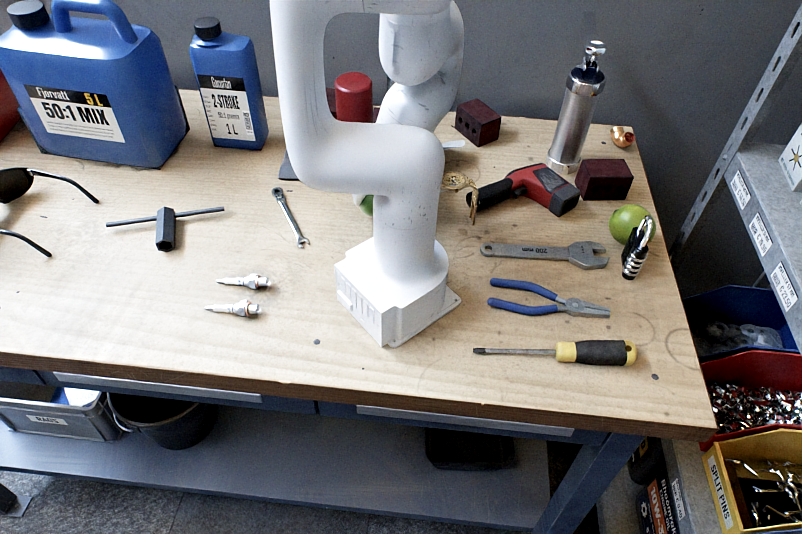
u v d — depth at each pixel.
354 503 1.316
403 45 0.637
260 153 1.049
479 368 0.754
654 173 1.269
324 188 0.640
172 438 1.312
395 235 0.686
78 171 1.000
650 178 1.280
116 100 0.898
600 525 1.409
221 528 1.460
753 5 0.991
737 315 1.213
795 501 0.959
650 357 0.774
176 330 0.781
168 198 0.959
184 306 0.809
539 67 1.114
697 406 0.726
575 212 0.966
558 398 0.728
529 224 0.943
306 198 0.970
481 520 1.299
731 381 1.124
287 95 0.567
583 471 0.946
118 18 0.856
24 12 0.867
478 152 1.070
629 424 0.721
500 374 0.749
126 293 0.821
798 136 0.865
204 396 0.816
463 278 0.859
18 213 0.925
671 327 0.809
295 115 0.578
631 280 0.866
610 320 0.814
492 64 1.119
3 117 1.034
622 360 0.743
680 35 1.041
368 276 0.755
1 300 0.806
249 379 0.736
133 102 0.904
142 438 1.406
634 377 0.752
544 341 0.786
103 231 0.903
